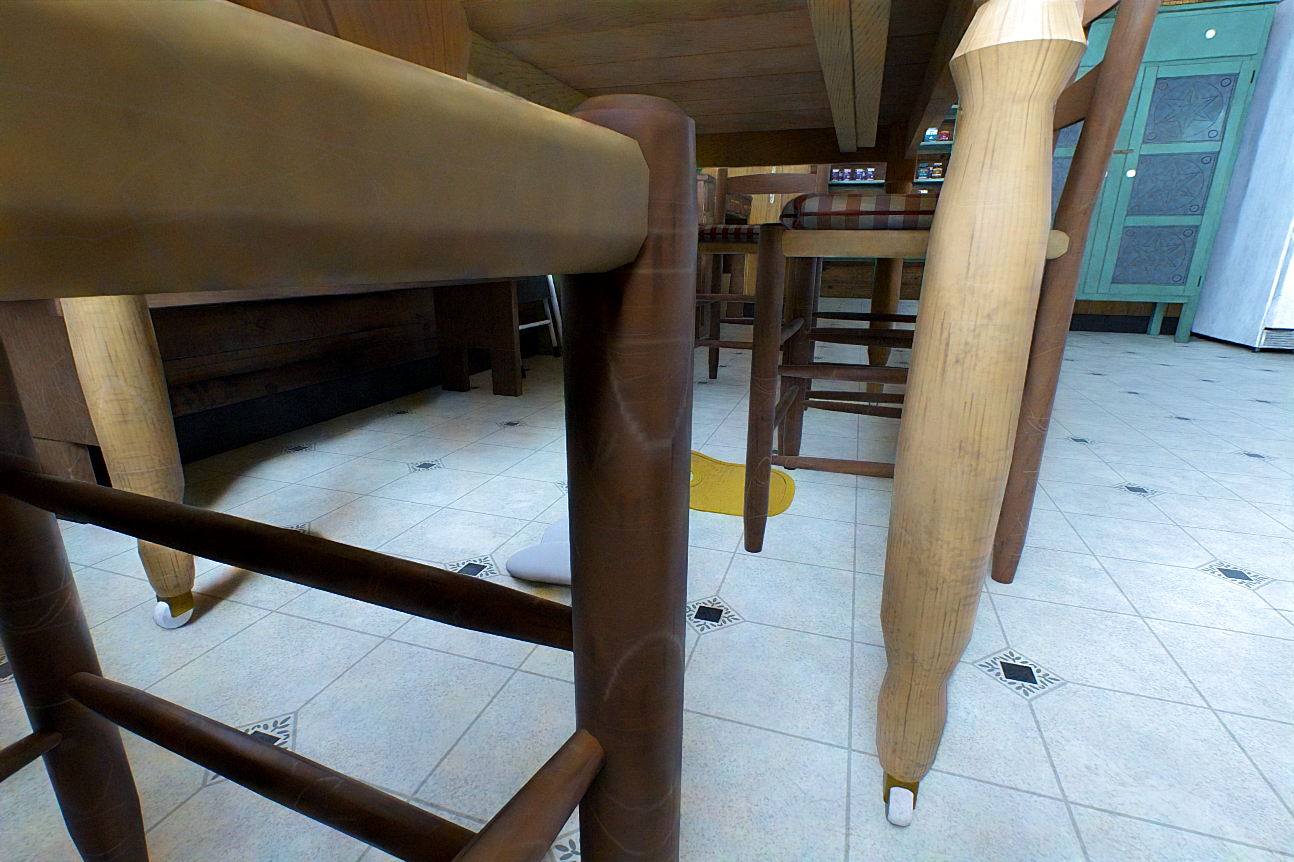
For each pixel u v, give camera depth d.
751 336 3.214
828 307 4.962
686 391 0.166
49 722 0.366
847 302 5.480
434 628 0.714
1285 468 1.280
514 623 0.207
